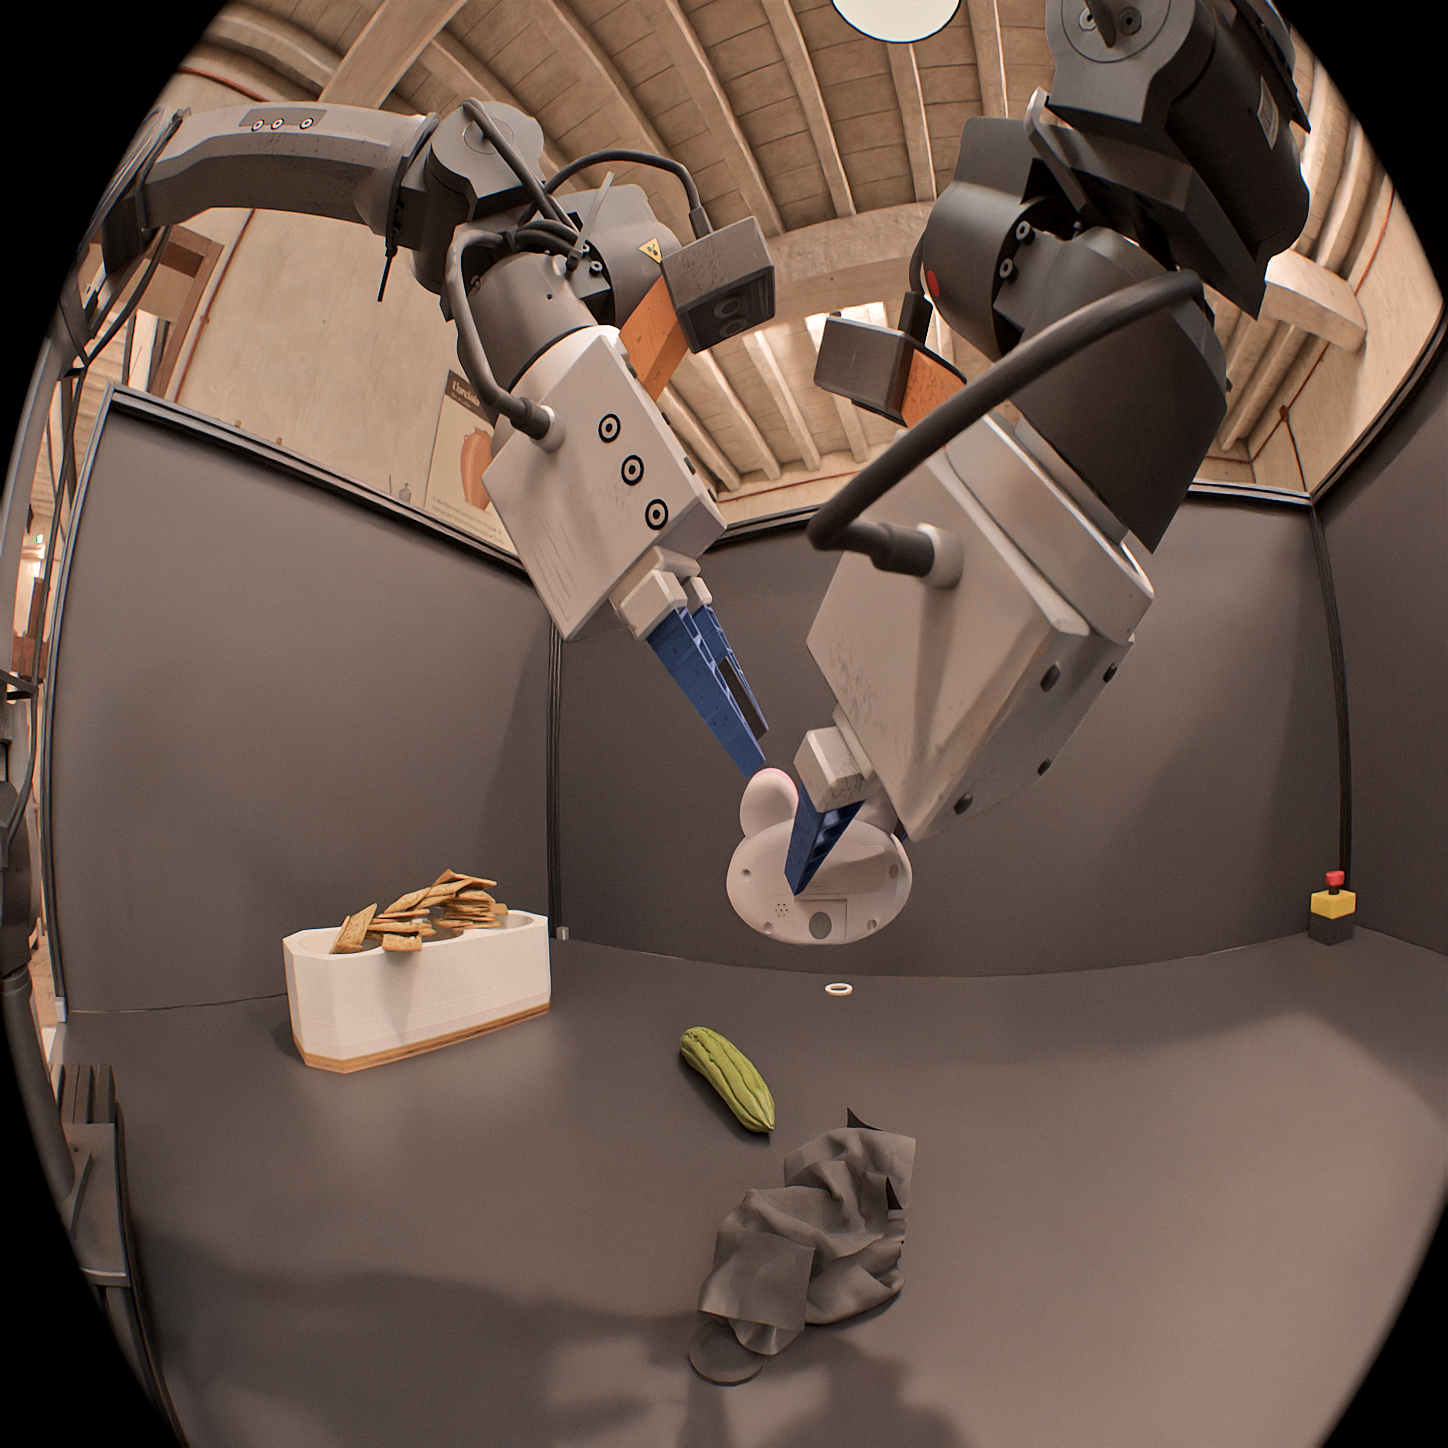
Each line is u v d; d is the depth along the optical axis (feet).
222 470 1.176
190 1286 0.211
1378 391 2.119
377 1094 1.109
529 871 3.117
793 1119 1.292
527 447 0.529
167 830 1.009
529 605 3.174
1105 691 2.089
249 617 1.414
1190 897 1.842
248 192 0.282
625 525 0.541
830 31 3.277
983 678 0.376
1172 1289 0.435
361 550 1.988
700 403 10.139
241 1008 1.222
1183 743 1.900
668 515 0.537
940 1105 1.269
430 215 0.495
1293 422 5.215
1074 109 0.209
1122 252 0.244
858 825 0.690
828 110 4.311
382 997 1.325
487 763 2.831
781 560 2.786
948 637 0.399
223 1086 0.765
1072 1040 1.451
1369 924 1.051
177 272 1.471
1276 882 1.598
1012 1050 1.497
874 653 0.469
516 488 0.539
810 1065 1.607
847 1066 1.579
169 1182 0.347
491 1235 0.757
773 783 0.704
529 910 3.093
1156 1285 0.464
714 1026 1.955
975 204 0.392
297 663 1.676
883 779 0.474
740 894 0.713
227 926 1.264
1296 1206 0.368
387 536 2.134
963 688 0.392
